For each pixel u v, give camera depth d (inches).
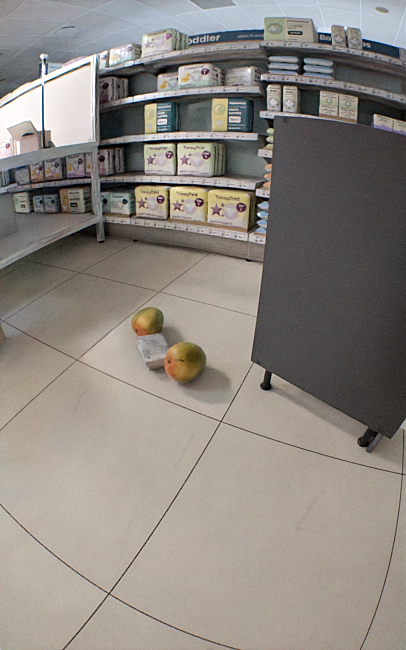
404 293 20.49
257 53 50.35
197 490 26.82
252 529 23.11
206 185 74.61
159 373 40.92
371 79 46.51
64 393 36.89
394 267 20.32
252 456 30.22
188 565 20.04
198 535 22.68
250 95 59.31
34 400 35.33
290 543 21.52
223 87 53.28
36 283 64.25
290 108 51.11
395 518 21.62
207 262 72.77
